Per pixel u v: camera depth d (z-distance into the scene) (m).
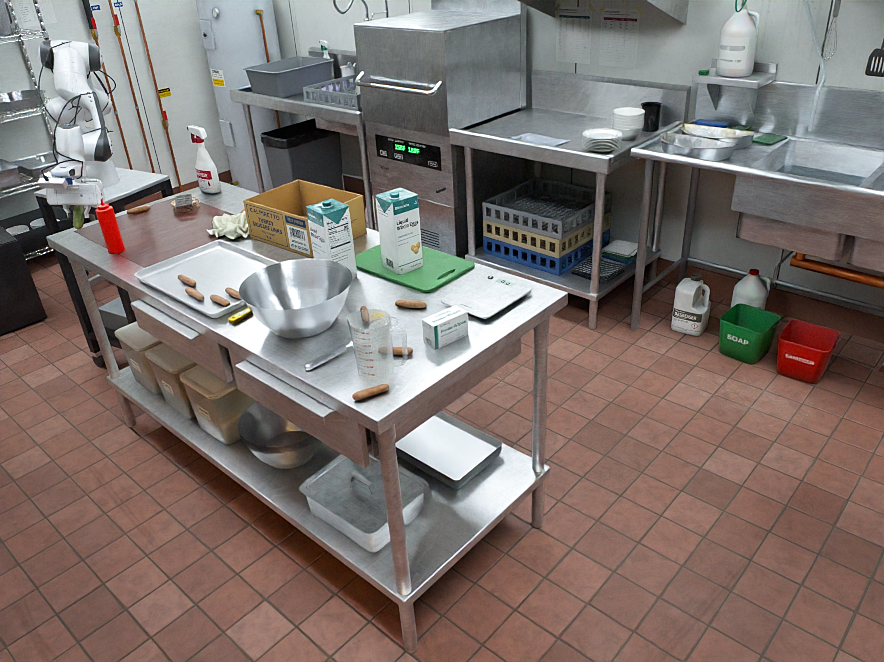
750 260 3.600
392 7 4.513
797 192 2.704
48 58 2.578
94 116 2.553
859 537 2.333
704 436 2.818
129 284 2.237
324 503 2.100
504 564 2.323
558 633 2.089
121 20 4.845
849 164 3.041
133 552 2.455
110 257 2.422
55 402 3.277
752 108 3.226
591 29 3.666
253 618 2.193
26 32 4.151
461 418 3.007
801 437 2.776
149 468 2.836
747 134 3.090
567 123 3.713
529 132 3.603
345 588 2.274
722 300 3.761
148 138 5.241
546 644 2.060
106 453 2.933
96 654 2.110
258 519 2.560
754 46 3.065
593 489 2.599
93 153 2.536
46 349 3.707
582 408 3.020
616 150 3.134
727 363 3.246
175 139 5.400
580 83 3.789
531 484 2.269
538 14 3.837
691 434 2.833
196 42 5.289
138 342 2.727
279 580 2.317
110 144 2.563
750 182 2.810
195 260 2.353
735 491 2.548
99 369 3.506
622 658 2.007
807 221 2.723
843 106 3.000
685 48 3.383
